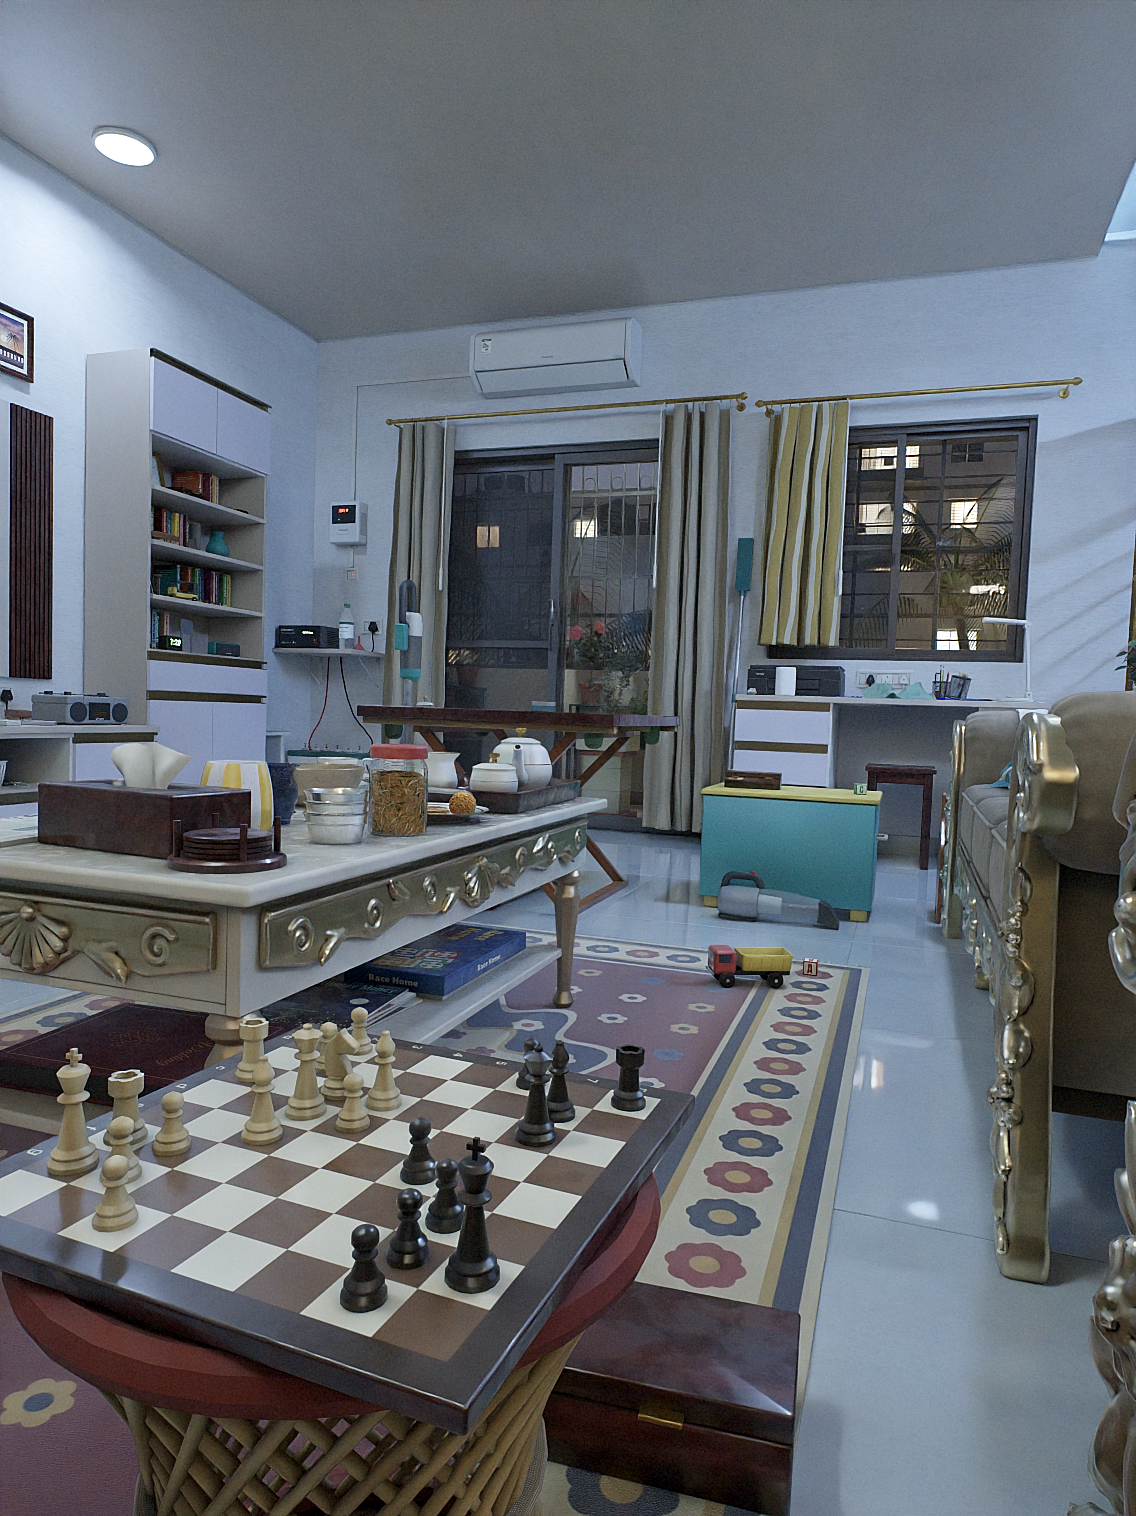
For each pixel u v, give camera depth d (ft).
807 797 10.112
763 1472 2.485
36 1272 1.447
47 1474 2.539
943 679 14.774
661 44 10.006
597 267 15.060
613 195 12.953
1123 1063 3.852
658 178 12.504
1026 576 14.759
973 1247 3.838
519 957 6.387
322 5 9.622
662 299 16.133
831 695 14.359
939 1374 3.080
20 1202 1.608
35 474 12.674
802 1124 4.911
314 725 18.892
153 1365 1.307
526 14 9.645
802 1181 4.303
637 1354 2.681
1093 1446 1.405
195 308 15.387
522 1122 1.913
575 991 7.111
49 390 12.902
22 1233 1.516
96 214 13.477
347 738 18.658
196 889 3.153
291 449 17.915
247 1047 2.165
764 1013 6.743
